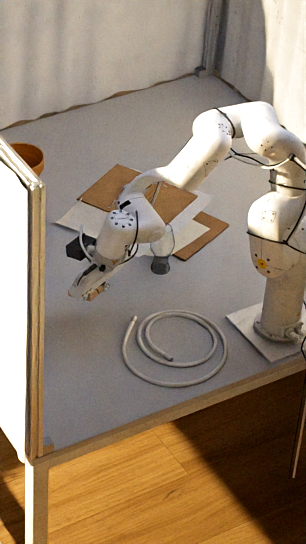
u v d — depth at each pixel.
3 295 2.860
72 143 4.058
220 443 4.191
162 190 3.845
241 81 4.258
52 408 3.164
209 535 3.904
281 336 3.327
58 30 4.032
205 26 4.285
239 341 3.344
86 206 3.801
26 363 2.885
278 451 4.163
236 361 3.286
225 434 4.221
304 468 4.107
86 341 3.349
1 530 3.925
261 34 4.089
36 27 3.982
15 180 2.625
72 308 3.450
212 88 4.299
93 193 3.843
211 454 4.154
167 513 3.970
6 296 2.851
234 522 3.942
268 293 3.287
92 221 3.742
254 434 4.220
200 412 4.298
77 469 4.110
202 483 4.061
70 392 3.206
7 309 2.870
